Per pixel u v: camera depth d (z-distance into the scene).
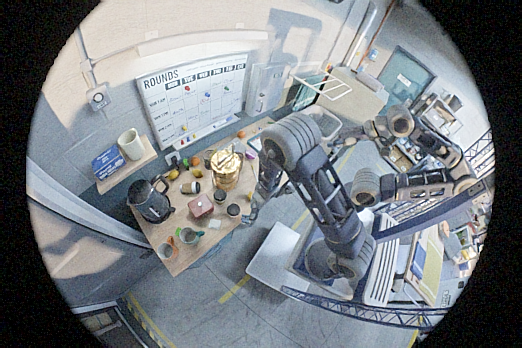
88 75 0.238
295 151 0.270
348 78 1.331
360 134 0.384
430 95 1.743
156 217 0.659
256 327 1.083
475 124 1.175
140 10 0.227
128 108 0.443
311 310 1.242
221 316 1.094
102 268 0.499
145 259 0.841
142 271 0.947
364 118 1.456
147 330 0.812
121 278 0.704
